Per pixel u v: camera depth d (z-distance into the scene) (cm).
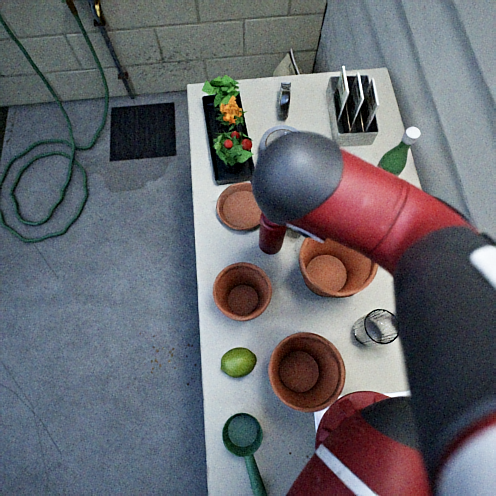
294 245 84.9
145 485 138.1
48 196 180.1
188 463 140.3
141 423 145.3
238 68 189.2
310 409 62.2
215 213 88.0
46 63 175.5
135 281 165.0
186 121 193.7
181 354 154.0
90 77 185.9
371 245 34.7
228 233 86.2
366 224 33.6
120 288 164.0
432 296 19.9
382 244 34.1
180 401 147.8
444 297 19.0
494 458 11.3
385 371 75.3
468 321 16.3
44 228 174.4
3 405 148.4
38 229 174.3
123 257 168.9
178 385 149.9
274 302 80.5
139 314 159.9
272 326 78.8
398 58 99.9
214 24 164.2
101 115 196.0
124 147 188.7
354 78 95.2
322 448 41.2
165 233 172.5
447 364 15.3
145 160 186.1
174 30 165.3
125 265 167.6
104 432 144.5
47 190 181.3
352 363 76.0
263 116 97.2
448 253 23.1
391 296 80.5
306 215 34.7
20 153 186.9
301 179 32.6
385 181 33.8
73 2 149.1
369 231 33.8
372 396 71.8
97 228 174.0
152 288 163.7
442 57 80.0
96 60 164.6
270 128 90.5
